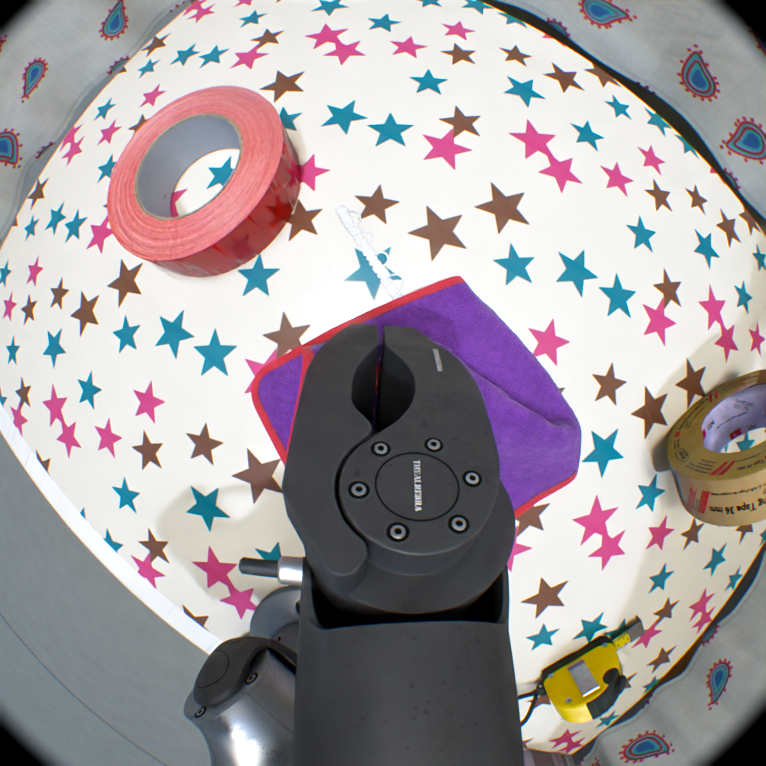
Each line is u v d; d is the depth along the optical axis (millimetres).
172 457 255
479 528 94
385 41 241
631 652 240
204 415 253
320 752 59
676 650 237
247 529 253
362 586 92
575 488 241
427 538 91
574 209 238
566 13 206
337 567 84
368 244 243
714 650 210
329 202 246
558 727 244
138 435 256
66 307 258
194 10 249
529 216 240
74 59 200
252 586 254
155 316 253
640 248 236
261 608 242
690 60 161
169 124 201
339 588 88
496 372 234
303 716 71
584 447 241
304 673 82
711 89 171
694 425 211
